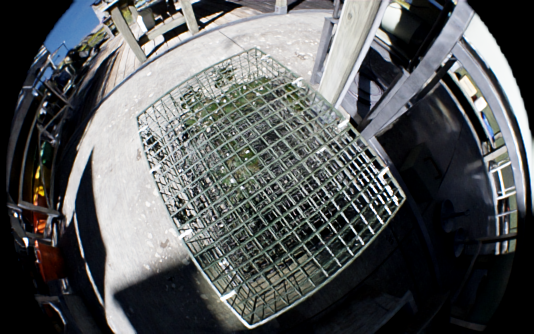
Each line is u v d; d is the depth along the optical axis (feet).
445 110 2.911
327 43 1.858
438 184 1.829
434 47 0.437
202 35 3.656
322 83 1.987
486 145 2.599
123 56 3.882
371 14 0.732
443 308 0.666
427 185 1.829
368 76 2.584
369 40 1.021
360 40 1.069
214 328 1.688
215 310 1.789
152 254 1.991
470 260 1.384
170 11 3.344
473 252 1.661
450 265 1.731
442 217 1.994
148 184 2.296
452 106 3.044
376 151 1.748
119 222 2.103
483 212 1.945
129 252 1.968
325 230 1.491
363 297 1.589
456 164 2.393
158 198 2.235
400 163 2.378
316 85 2.805
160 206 2.201
